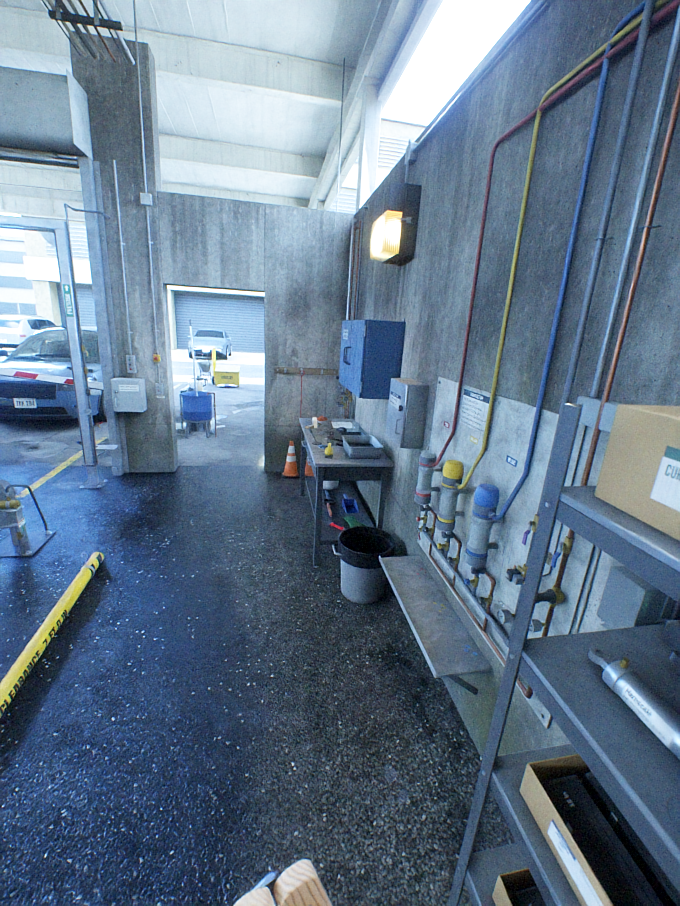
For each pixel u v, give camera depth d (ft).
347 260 15.243
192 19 14.800
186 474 16.319
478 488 5.250
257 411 28.797
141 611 8.577
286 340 15.717
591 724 2.112
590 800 2.570
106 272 13.884
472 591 5.954
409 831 5.052
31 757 5.587
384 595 9.641
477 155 6.156
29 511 12.481
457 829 5.102
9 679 6.429
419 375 8.523
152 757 5.718
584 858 2.217
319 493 9.941
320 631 8.362
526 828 2.584
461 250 6.679
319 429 12.749
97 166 12.931
